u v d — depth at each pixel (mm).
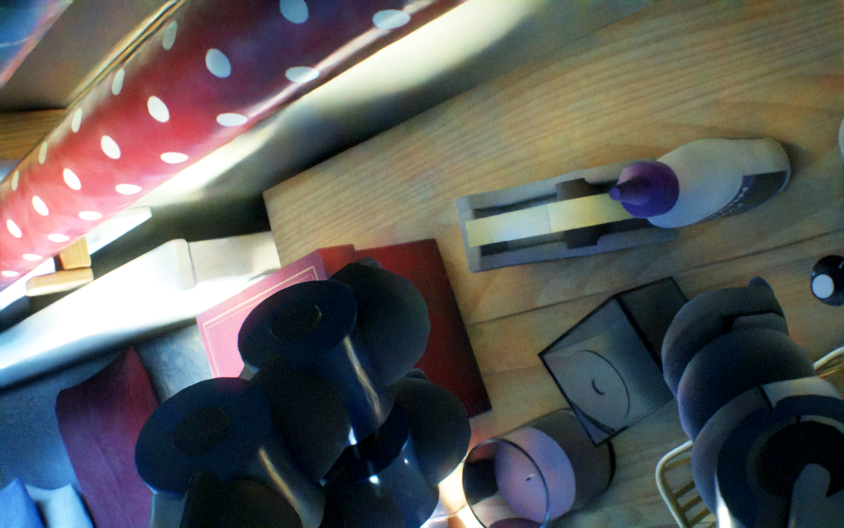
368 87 659
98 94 327
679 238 590
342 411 138
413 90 701
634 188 427
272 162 829
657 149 592
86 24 402
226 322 750
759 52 528
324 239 848
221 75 273
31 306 1382
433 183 741
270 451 125
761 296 140
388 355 145
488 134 693
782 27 513
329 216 839
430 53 611
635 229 575
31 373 2020
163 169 333
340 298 145
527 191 633
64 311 1067
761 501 107
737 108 546
